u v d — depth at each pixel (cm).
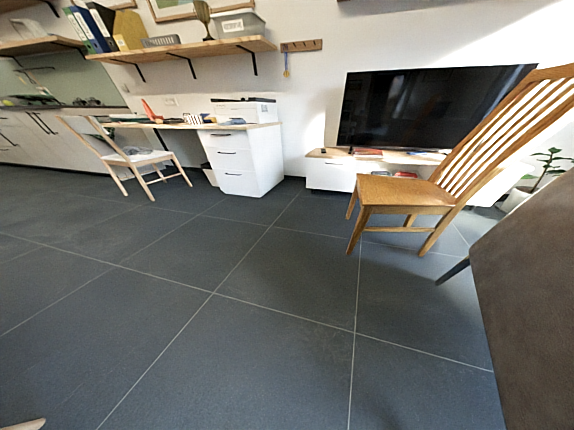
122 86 181.2
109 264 94.8
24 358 58.8
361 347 60.9
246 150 132.4
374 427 45.5
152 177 219.5
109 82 183.0
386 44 113.6
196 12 116.5
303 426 45.8
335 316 70.1
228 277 86.9
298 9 113.1
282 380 53.6
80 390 51.9
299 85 141.5
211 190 182.3
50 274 89.2
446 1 96.6
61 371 55.8
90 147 139.9
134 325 67.6
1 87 228.4
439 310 72.0
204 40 125.1
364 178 98.4
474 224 125.5
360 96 120.0
